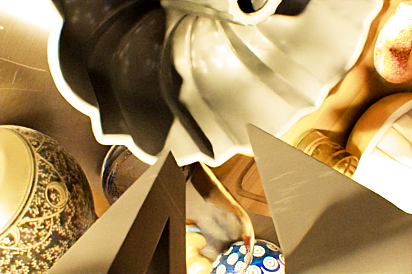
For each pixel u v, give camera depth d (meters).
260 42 0.389
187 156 0.313
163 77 0.362
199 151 0.317
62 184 0.272
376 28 0.429
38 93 0.331
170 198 0.108
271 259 0.568
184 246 0.108
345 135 0.512
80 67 0.276
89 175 0.405
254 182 0.470
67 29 0.290
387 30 0.419
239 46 0.390
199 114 0.358
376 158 0.456
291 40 0.383
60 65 0.224
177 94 0.371
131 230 0.086
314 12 0.369
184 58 0.370
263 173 0.085
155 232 0.096
